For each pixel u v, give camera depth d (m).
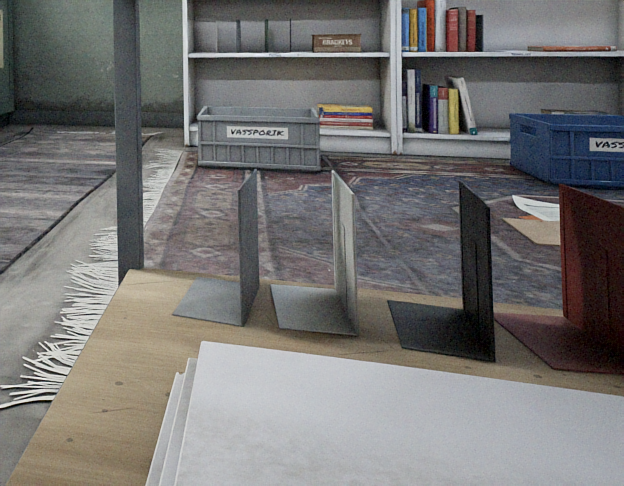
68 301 1.218
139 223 0.878
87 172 2.327
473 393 0.498
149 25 3.462
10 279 1.330
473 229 0.694
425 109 2.689
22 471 0.486
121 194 0.881
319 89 2.942
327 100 2.935
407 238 1.570
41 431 0.532
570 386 0.603
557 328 0.711
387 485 0.400
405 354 0.654
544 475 0.412
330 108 2.749
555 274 1.351
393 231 1.623
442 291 1.257
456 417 0.468
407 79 2.634
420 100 2.633
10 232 1.633
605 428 0.460
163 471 0.435
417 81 2.633
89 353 0.654
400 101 2.609
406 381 0.513
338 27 2.912
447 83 2.732
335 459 0.422
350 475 0.408
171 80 3.442
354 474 0.409
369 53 2.640
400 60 2.603
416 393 0.497
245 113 2.607
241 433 0.447
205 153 2.375
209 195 1.979
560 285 1.294
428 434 0.449
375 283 1.293
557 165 2.087
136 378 0.608
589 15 2.674
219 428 0.453
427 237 1.578
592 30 2.673
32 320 1.141
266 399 0.487
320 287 0.817
